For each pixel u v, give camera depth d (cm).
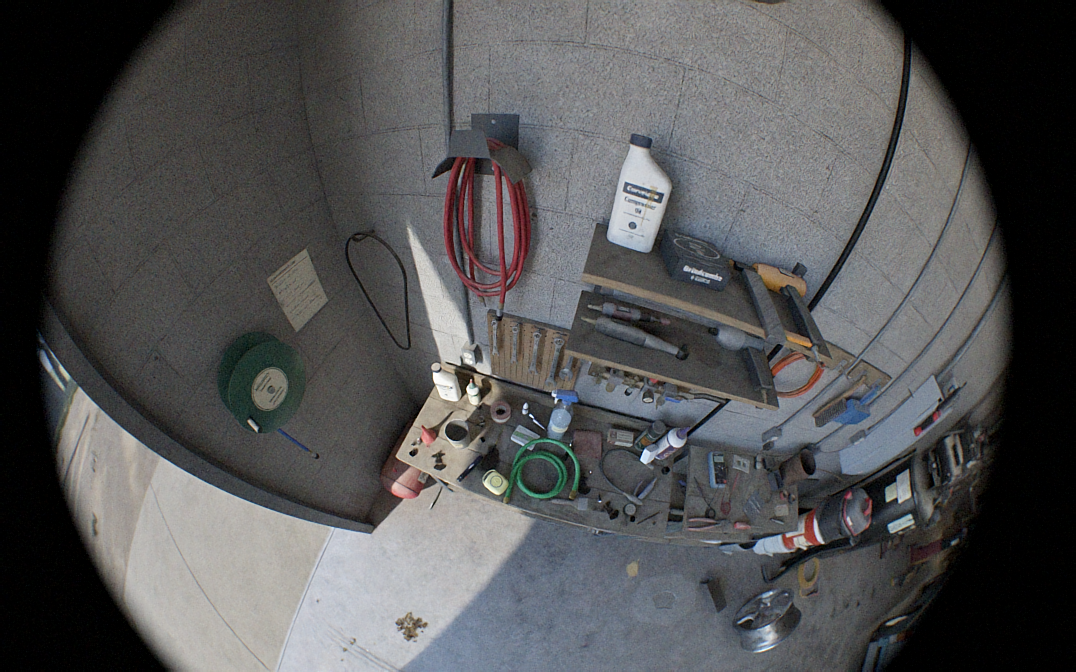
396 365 160.3
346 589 111.6
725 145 38.9
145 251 19.9
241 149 38.9
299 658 55.8
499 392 131.1
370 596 112.7
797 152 31.0
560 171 56.9
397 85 47.1
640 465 108.5
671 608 113.1
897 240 23.8
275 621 70.7
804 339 36.6
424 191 70.4
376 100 50.7
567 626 112.1
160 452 24.1
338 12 27.3
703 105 34.9
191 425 40.5
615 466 108.5
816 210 36.7
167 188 20.7
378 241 89.9
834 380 62.2
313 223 79.0
